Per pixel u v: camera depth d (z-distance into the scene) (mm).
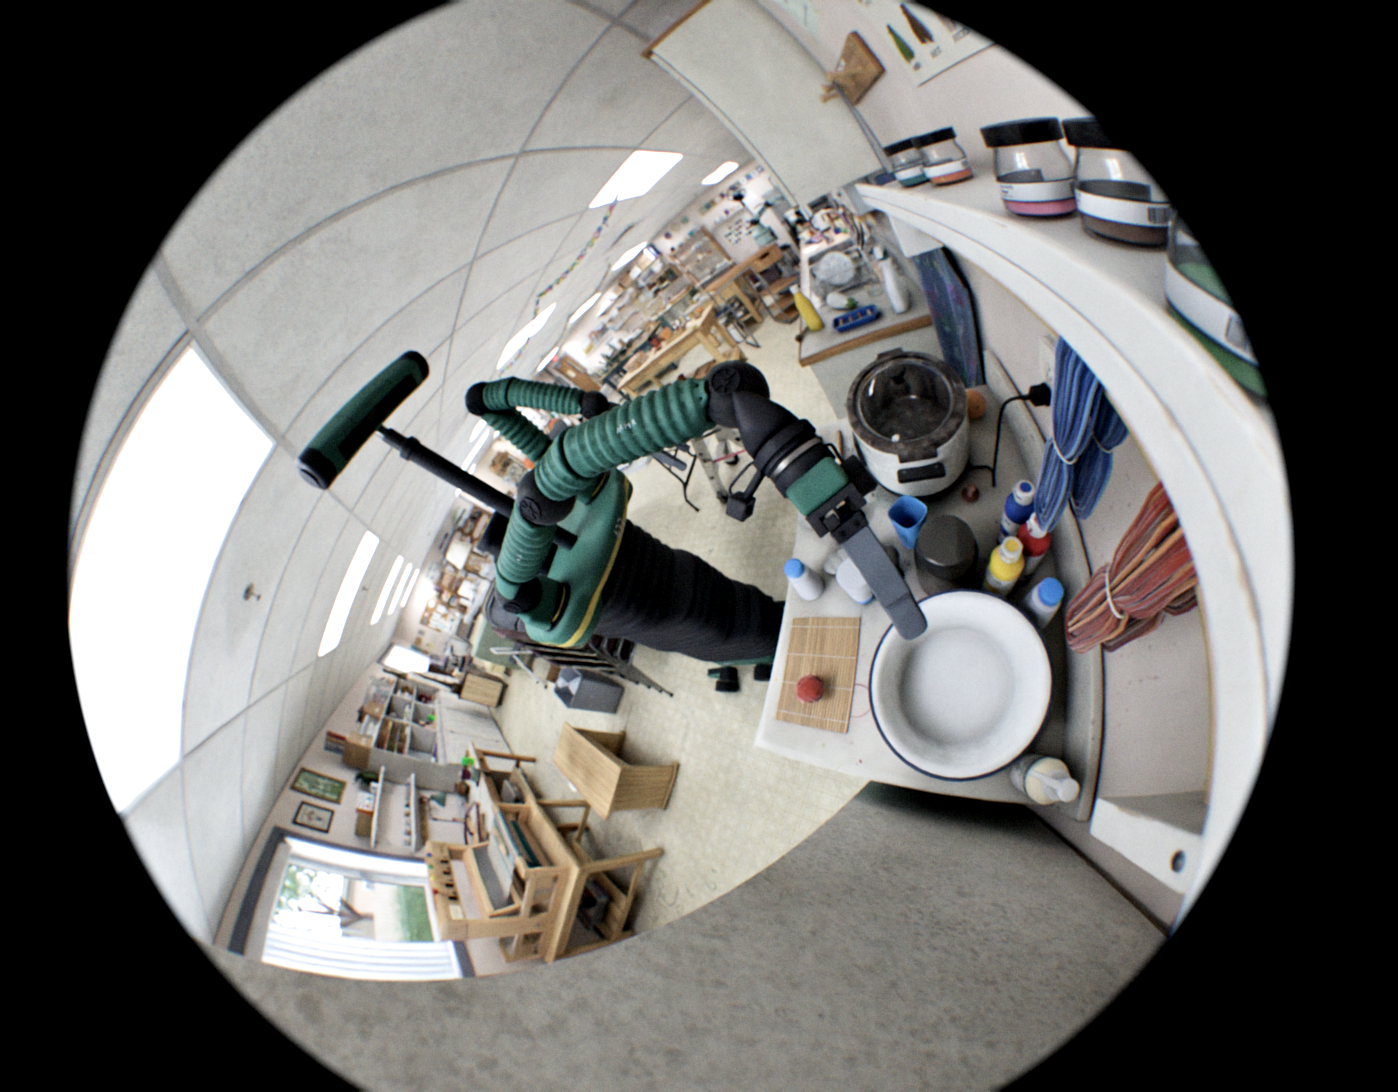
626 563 841
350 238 230
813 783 1098
